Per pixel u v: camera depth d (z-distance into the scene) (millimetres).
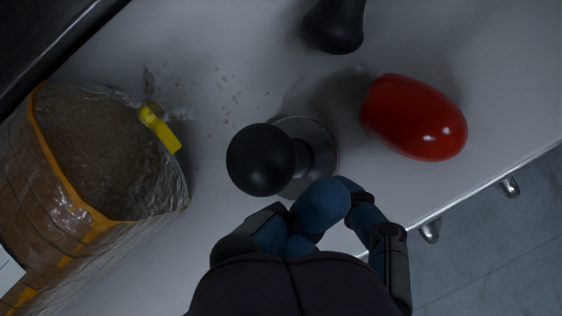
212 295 145
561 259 1044
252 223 183
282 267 150
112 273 391
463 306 1119
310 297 141
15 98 427
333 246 326
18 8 330
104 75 393
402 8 310
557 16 277
